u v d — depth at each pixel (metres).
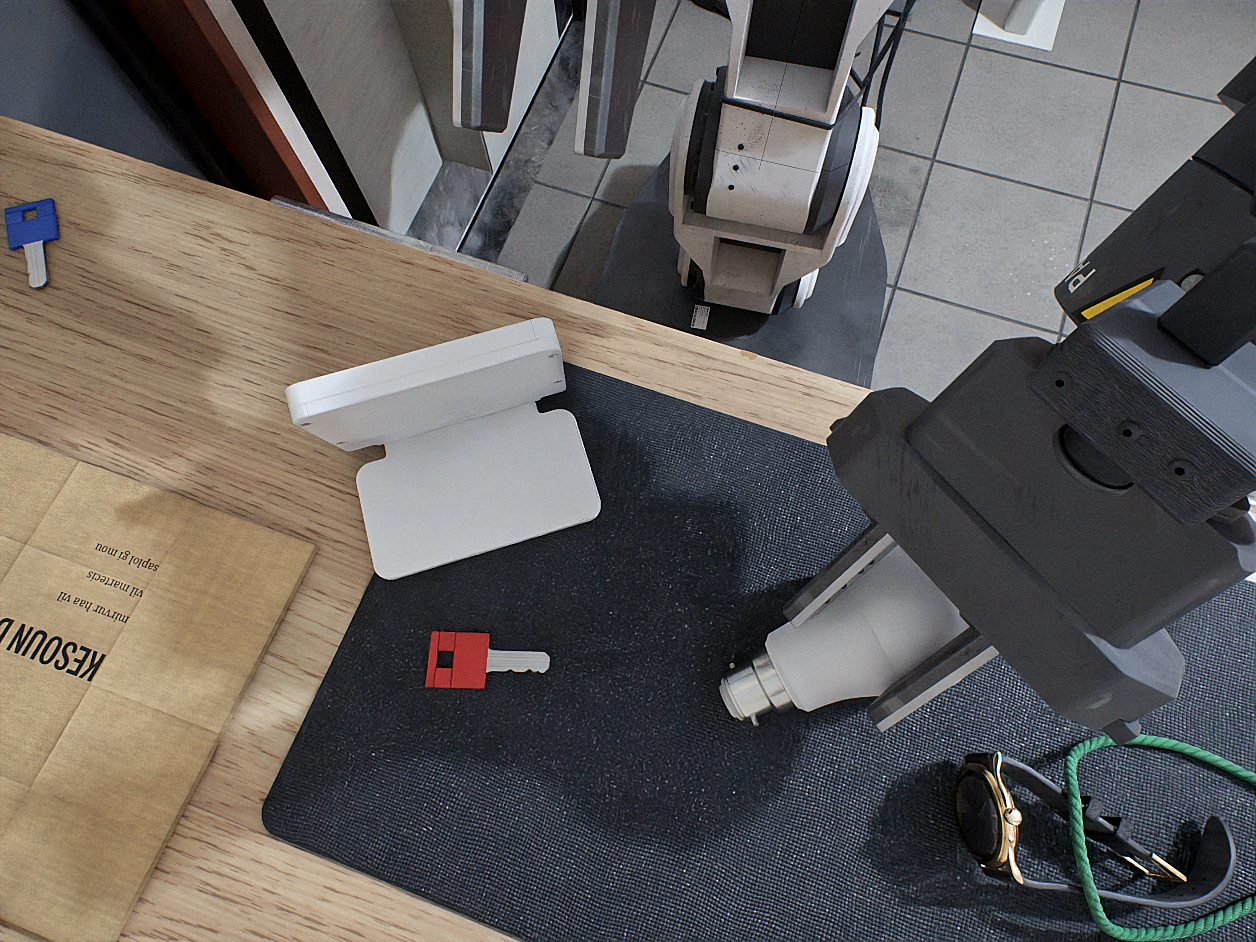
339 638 0.347
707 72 1.655
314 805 0.324
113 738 0.332
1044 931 0.306
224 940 0.311
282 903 0.315
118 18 0.693
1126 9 1.687
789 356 1.254
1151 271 0.191
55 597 0.351
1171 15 1.679
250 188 0.906
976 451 0.232
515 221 1.545
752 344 1.262
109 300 0.404
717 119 0.770
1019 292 1.477
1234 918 0.304
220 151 0.847
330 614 0.351
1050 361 0.141
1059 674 0.225
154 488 0.367
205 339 0.396
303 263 0.409
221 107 0.787
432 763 0.329
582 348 0.391
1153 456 0.134
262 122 0.790
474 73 0.245
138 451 0.377
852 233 1.326
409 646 0.344
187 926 0.313
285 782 0.327
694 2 1.712
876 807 0.321
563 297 0.401
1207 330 0.134
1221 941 0.305
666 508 0.362
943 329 1.455
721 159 0.776
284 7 0.891
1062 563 0.222
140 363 0.392
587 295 1.490
